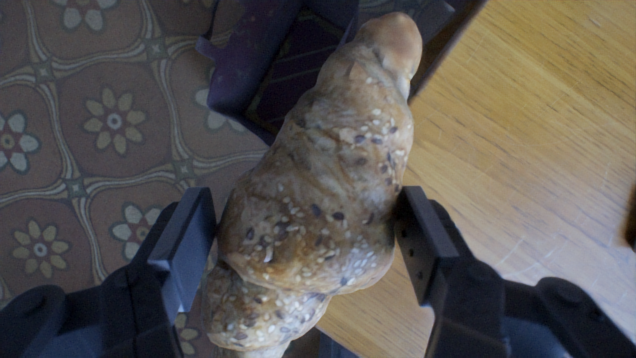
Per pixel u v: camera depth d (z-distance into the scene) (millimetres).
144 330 65
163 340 59
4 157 900
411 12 782
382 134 104
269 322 104
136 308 70
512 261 227
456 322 67
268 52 732
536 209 221
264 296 102
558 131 212
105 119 867
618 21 201
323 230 94
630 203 216
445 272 85
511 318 74
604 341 64
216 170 869
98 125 870
